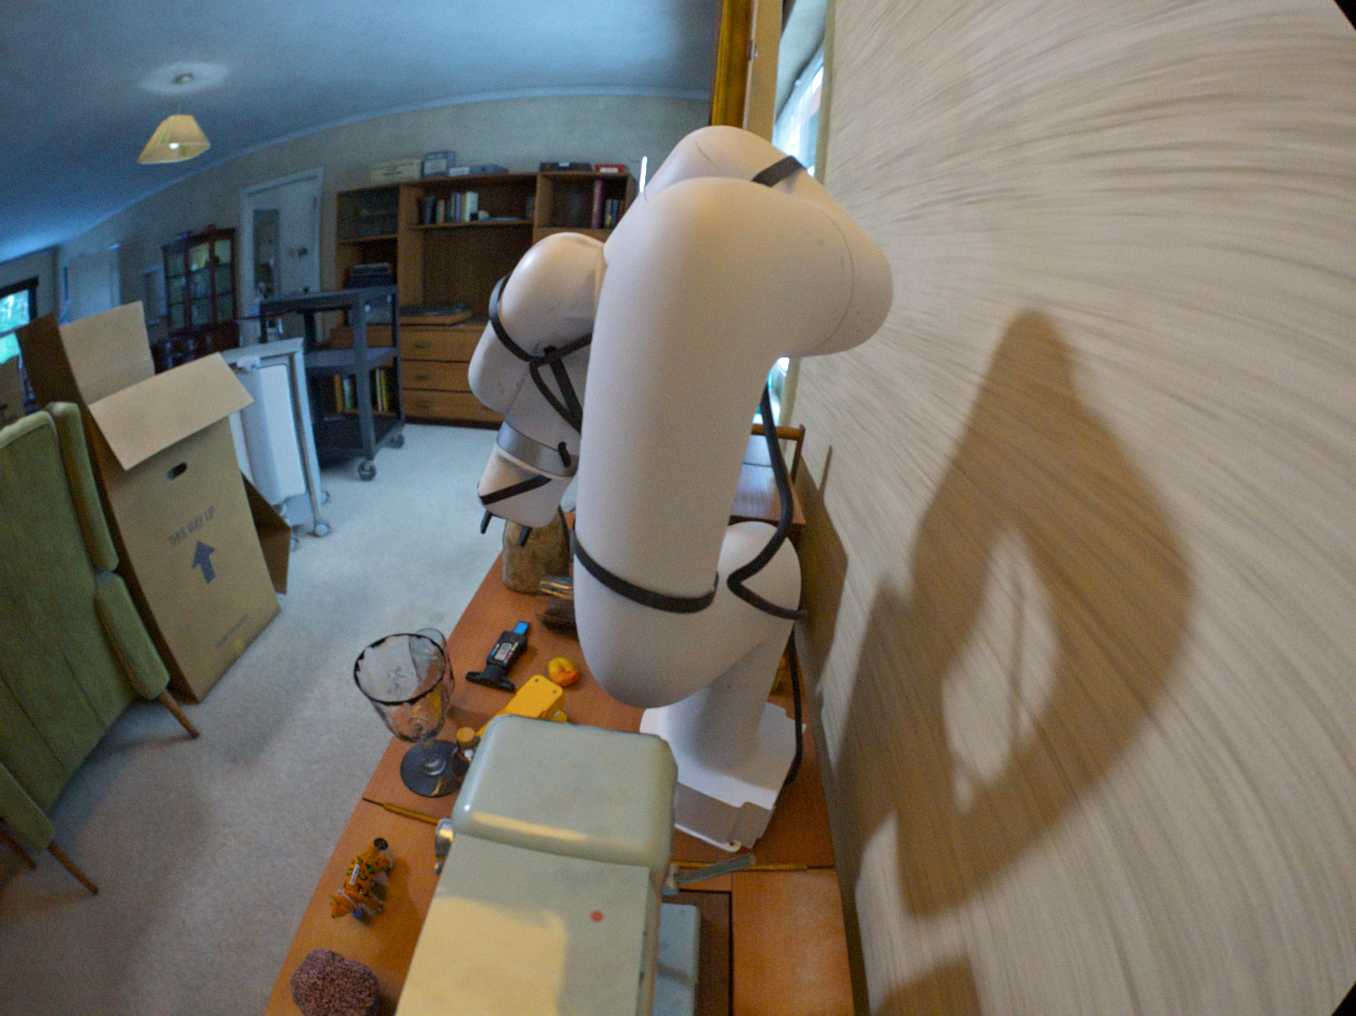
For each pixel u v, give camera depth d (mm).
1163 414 145
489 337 345
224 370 1136
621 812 171
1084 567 194
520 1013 97
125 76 786
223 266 3277
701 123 2843
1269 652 79
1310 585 65
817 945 303
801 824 417
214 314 3210
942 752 294
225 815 836
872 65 474
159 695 905
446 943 114
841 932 312
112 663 761
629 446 192
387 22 1445
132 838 624
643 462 191
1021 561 249
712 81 1738
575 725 211
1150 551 150
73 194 1711
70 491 627
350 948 247
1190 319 123
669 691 251
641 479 195
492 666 554
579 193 3092
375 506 2379
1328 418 58
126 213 2886
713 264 156
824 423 709
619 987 111
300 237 4859
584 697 547
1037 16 159
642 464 192
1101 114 144
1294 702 62
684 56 2149
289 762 1055
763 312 163
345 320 3290
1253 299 86
